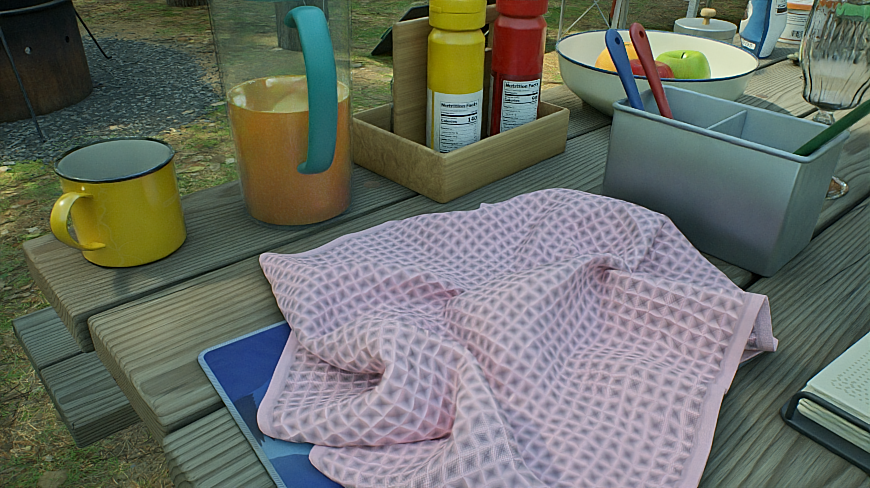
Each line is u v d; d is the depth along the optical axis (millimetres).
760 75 1049
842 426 386
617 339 456
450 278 505
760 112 580
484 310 444
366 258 547
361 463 359
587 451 375
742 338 424
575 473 363
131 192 509
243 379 426
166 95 3261
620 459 373
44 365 904
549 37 4432
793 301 515
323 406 378
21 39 2827
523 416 398
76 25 3140
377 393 363
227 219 613
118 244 525
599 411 403
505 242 562
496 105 712
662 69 820
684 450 373
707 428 380
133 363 440
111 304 500
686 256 538
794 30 1216
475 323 444
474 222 564
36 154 2602
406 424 364
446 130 647
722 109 603
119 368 443
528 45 672
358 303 478
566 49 934
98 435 832
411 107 666
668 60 865
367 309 479
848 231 613
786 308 507
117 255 529
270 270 513
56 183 2390
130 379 430
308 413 377
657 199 588
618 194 616
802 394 388
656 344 447
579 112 884
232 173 2493
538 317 437
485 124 759
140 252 534
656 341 448
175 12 4888
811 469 373
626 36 980
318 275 470
